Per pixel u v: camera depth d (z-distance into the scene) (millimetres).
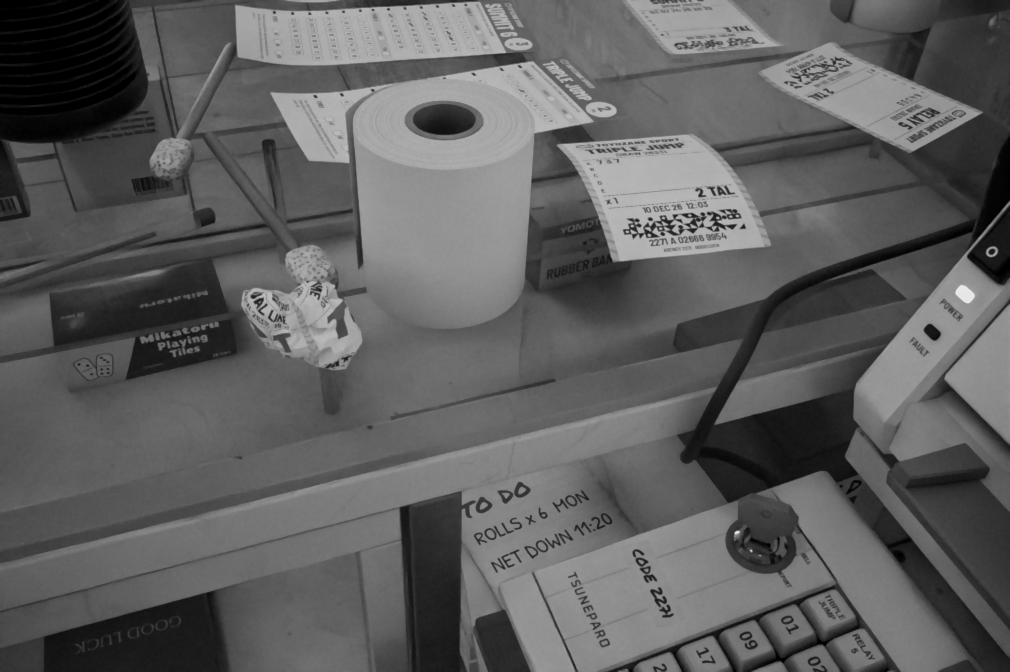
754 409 406
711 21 645
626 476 689
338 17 626
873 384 380
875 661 363
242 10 615
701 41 619
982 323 348
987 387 342
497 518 582
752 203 463
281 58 573
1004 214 342
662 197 462
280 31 603
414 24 622
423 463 352
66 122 484
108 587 340
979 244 345
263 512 338
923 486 334
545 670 371
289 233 428
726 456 451
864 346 406
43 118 479
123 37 494
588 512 587
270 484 332
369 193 367
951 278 358
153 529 325
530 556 561
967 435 354
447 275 376
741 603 388
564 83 567
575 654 375
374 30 613
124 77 498
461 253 370
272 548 358
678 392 380
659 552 407
